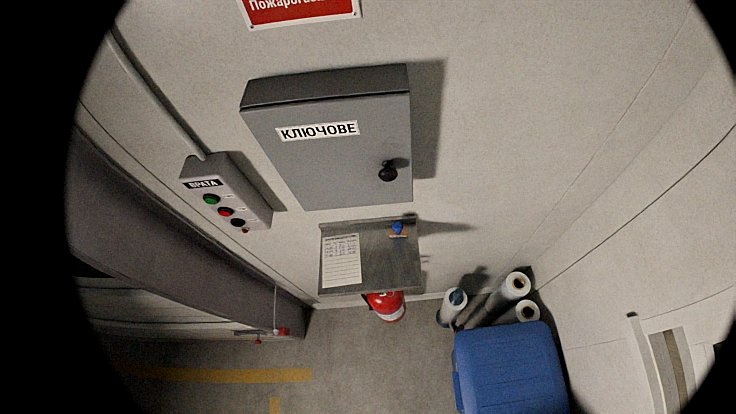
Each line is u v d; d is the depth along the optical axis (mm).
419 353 1670
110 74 377
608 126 598
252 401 1540
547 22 396
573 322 1071
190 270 837
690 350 653
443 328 1736
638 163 701
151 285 677
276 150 473
